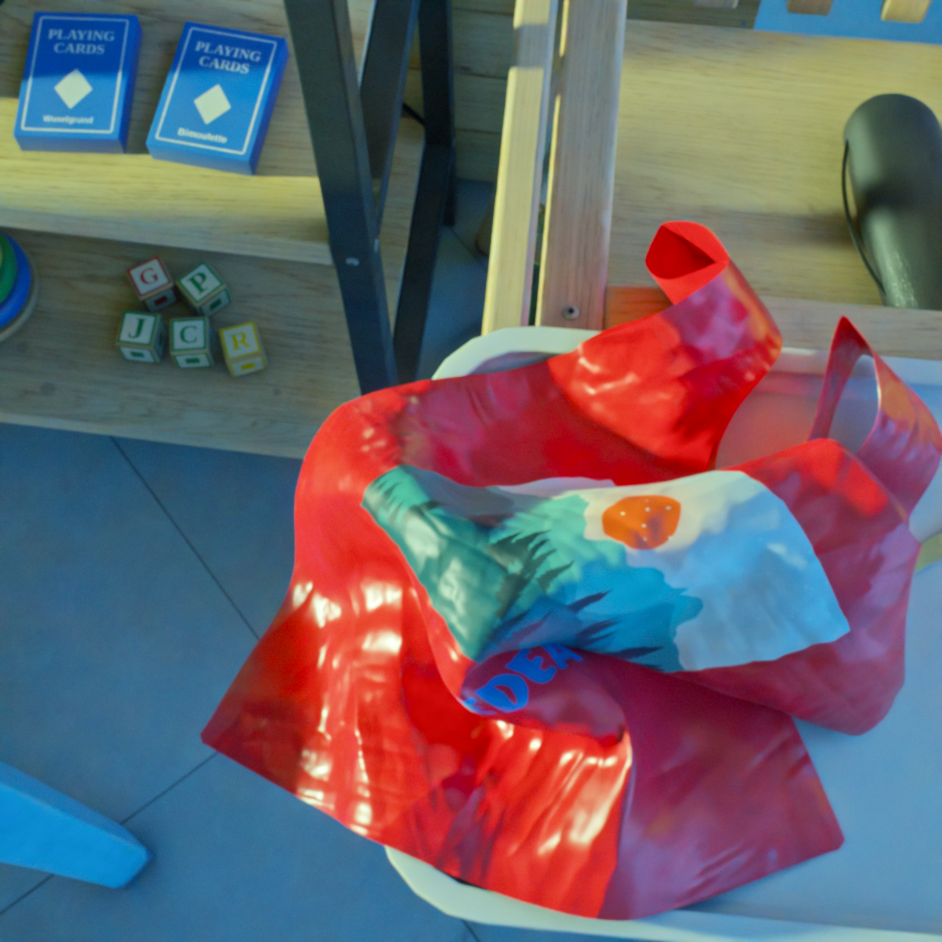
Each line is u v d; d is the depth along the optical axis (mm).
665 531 563
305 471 663
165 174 938
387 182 959
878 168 883
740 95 947
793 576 570
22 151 944
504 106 1395
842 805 621
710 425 658
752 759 621
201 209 930
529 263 700
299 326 1329
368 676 629
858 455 630
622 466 670
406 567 594
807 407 683
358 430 642
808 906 607
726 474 585
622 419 674
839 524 571
